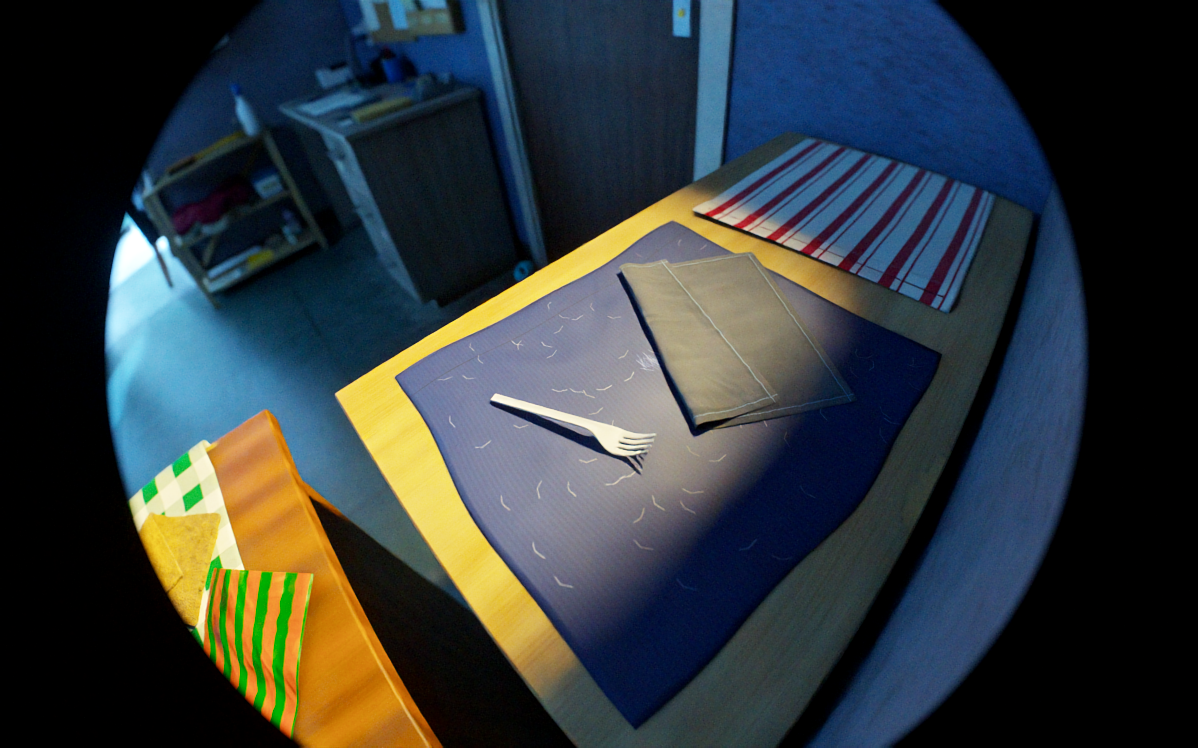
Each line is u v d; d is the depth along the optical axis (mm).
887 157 681
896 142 656
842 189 576
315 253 2249
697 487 295
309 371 1585
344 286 1977
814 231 505
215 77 1666
